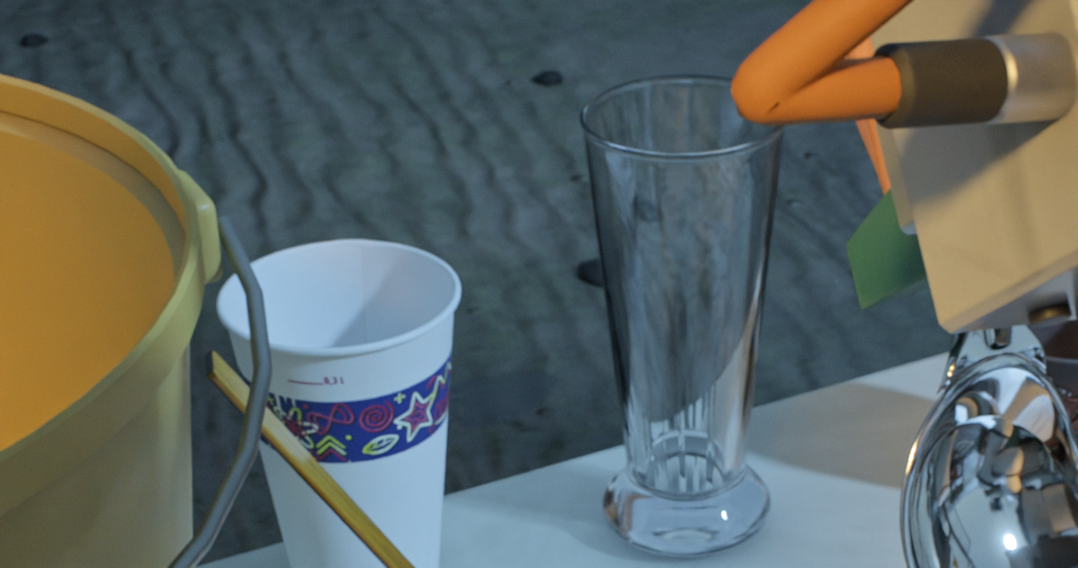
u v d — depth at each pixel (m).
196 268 0.506
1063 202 0.302
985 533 0.407
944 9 0.319
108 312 0.596
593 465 0.913
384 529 0.800
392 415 0.772
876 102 0.284
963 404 0.394
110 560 0.489
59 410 0.630
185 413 0.525
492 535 0.873
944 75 0.287
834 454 0.914
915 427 0.929
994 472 0.407
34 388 0.633
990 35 0.311
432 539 0.822
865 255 0.392
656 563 0.854
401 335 0.754
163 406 0.500
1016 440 0.407
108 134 0.575
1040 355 0.398
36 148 0.595
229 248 0.560
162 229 0.548
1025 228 0.310
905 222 0.337
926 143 0.327
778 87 0.277
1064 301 0.325
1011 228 0.312
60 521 0.466
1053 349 0.901
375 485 0.787
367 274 0.818
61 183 0.593
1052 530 0.410
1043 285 0.311
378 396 0.765
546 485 0.901
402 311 0.820
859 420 0.935
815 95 0.280
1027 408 0.403
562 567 0.854
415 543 0.813
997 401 0.400
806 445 0.920
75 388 0.621
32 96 0.593
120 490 0.485
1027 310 0.326
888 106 0.286
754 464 0.910
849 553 0.855
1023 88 0.292
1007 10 0.307
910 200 0.332
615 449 0.924
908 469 0.389
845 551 0.857
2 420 0.645
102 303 0.597
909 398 0.949
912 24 0.326
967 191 0.320
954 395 0.390
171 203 0.549
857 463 0.908
